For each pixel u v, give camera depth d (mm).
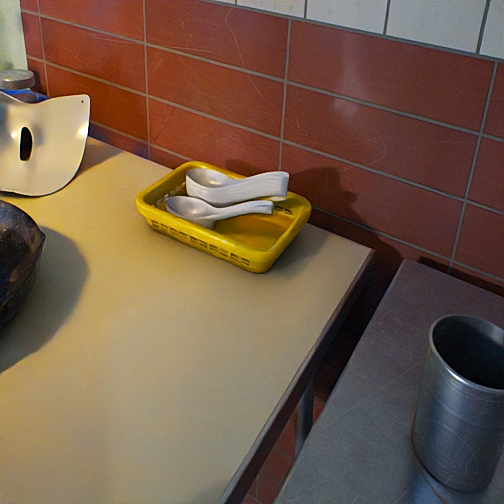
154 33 707
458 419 322
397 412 394
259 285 512
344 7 555
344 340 693
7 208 522
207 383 403
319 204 649
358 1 545
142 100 758
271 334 455
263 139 664
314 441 367
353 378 419
